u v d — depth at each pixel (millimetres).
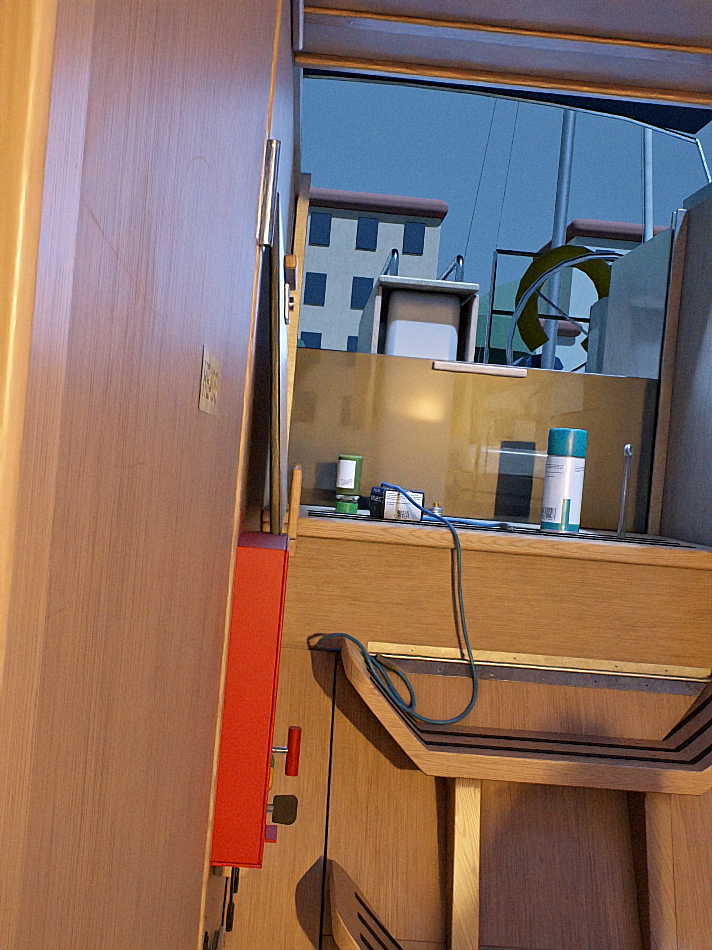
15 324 150
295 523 1057
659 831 1471
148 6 240
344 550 1667
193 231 364
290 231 1952
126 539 274
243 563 818
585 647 1687
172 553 384
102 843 278
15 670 160
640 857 1482
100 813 270
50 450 170
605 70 1288
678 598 1693
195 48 329
